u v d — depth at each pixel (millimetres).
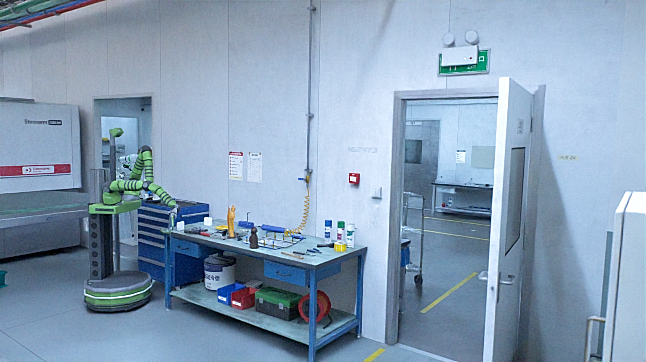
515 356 3205
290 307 3810
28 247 6031
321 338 3545
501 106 2236
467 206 10536
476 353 3724
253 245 3714
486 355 2359
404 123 3682
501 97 2233
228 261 4558
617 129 2789
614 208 2825
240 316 3904
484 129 10196
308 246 3841
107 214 4566
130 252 6599
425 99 3559
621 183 2795
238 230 4251
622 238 1041
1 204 4920
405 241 4413
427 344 3867
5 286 5053
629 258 987
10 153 5751
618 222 997
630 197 1318
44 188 6106
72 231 6480
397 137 3668
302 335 3560
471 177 10438
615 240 1002
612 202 2829
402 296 4500
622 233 1018
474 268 6176
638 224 974
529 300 3149
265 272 3633
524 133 2818
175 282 4794
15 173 5812
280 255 3533
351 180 3907
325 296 3799
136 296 4452
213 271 4472
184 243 4230
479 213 10383
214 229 4437
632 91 2732
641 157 2727
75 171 6419
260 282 4577
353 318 3925
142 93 5718
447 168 10760
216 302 4215
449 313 4564
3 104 5649
